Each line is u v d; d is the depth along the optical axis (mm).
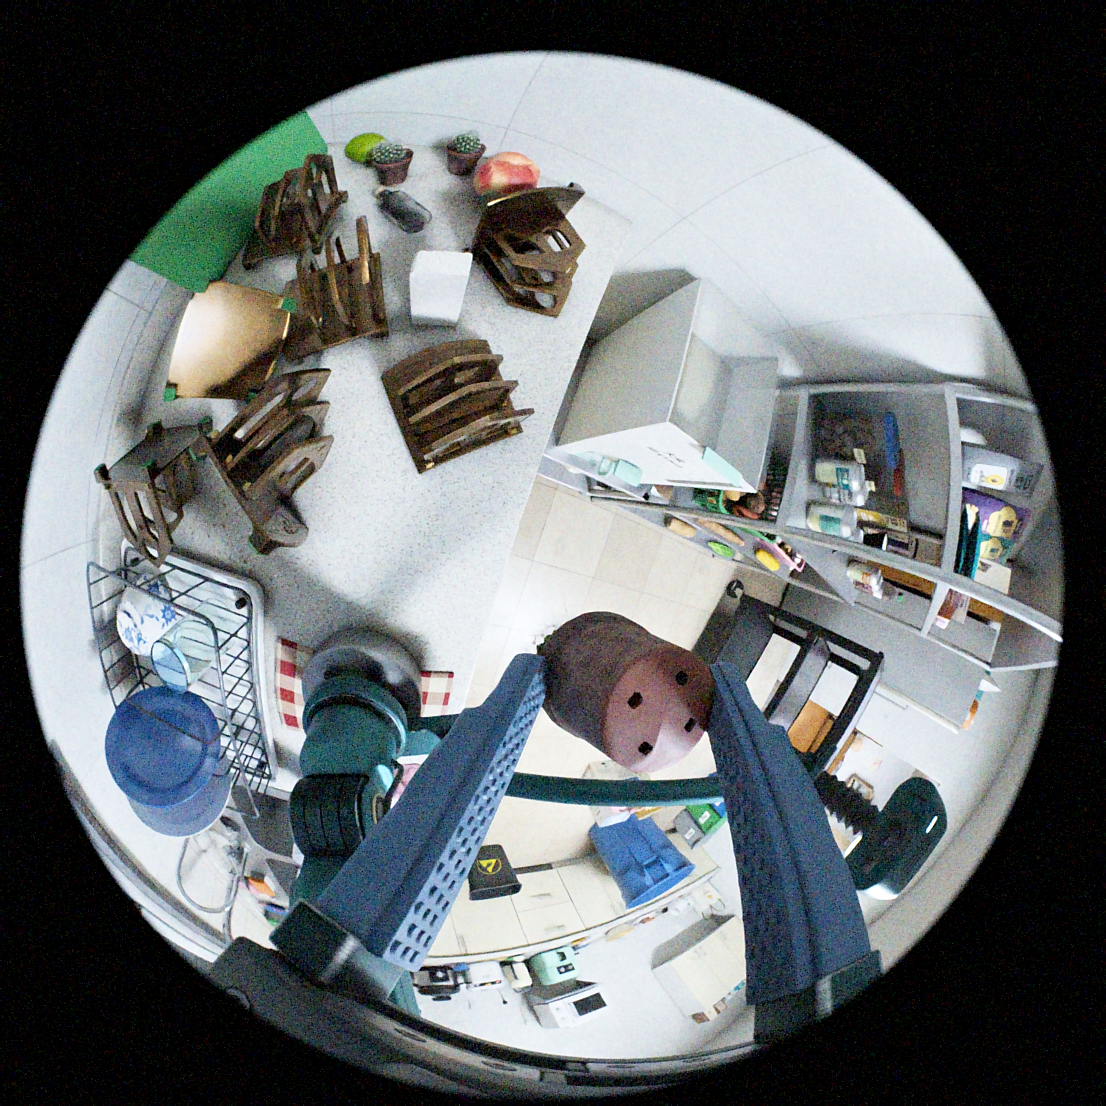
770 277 267
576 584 1376
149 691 176
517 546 1240
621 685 76
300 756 184
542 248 212
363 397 265
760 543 1032
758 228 185
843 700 1779
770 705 1202
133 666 184
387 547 320
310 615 305
